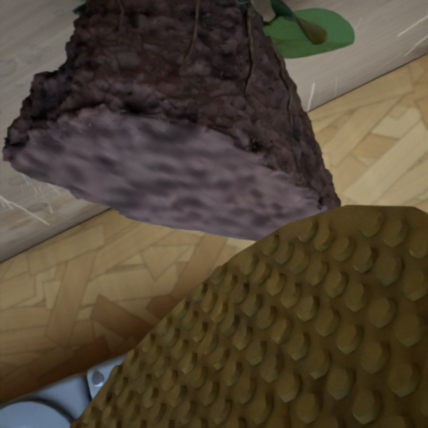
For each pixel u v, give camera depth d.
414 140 0.353
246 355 0.078
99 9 0.191
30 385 0.415
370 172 0.358
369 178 0.358
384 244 0.070
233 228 0.230
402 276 0.065
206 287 0.099
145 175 0.201
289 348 0.072
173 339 0.098
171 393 0.088
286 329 0.075
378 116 0.363
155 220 0.227
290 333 0.075
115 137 0.185
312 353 0.069
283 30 0.255
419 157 0.350
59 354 0.411
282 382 0.070
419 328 0.058
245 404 0.074
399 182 0.351
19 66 0.270
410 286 0.062
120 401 0.100
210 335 0.088
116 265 0.409
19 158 0.197
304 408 0.064
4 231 0.405
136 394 0.098
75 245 0.424
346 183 0.362
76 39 0.189
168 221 0.227
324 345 0.069
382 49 0.343
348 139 0.367
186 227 0.230
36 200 0.381
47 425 0.338
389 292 0.065
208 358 0.087
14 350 0.425
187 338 0.095
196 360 0.089
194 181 0.203
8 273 0.440
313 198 0.212
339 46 0.273
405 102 0.359
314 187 0.217
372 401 0.058
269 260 0.089
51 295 0.423
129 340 0.394
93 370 0.339
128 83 0.178
